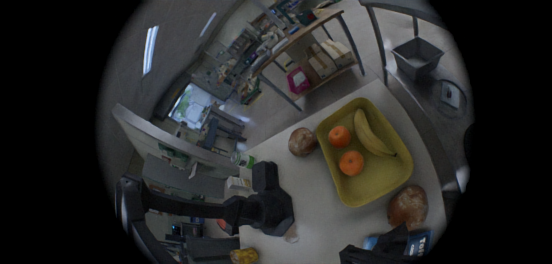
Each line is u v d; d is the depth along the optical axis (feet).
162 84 7.816
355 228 0.597
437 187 0.277
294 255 0.738
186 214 0.513
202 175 6.287
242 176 1.894
